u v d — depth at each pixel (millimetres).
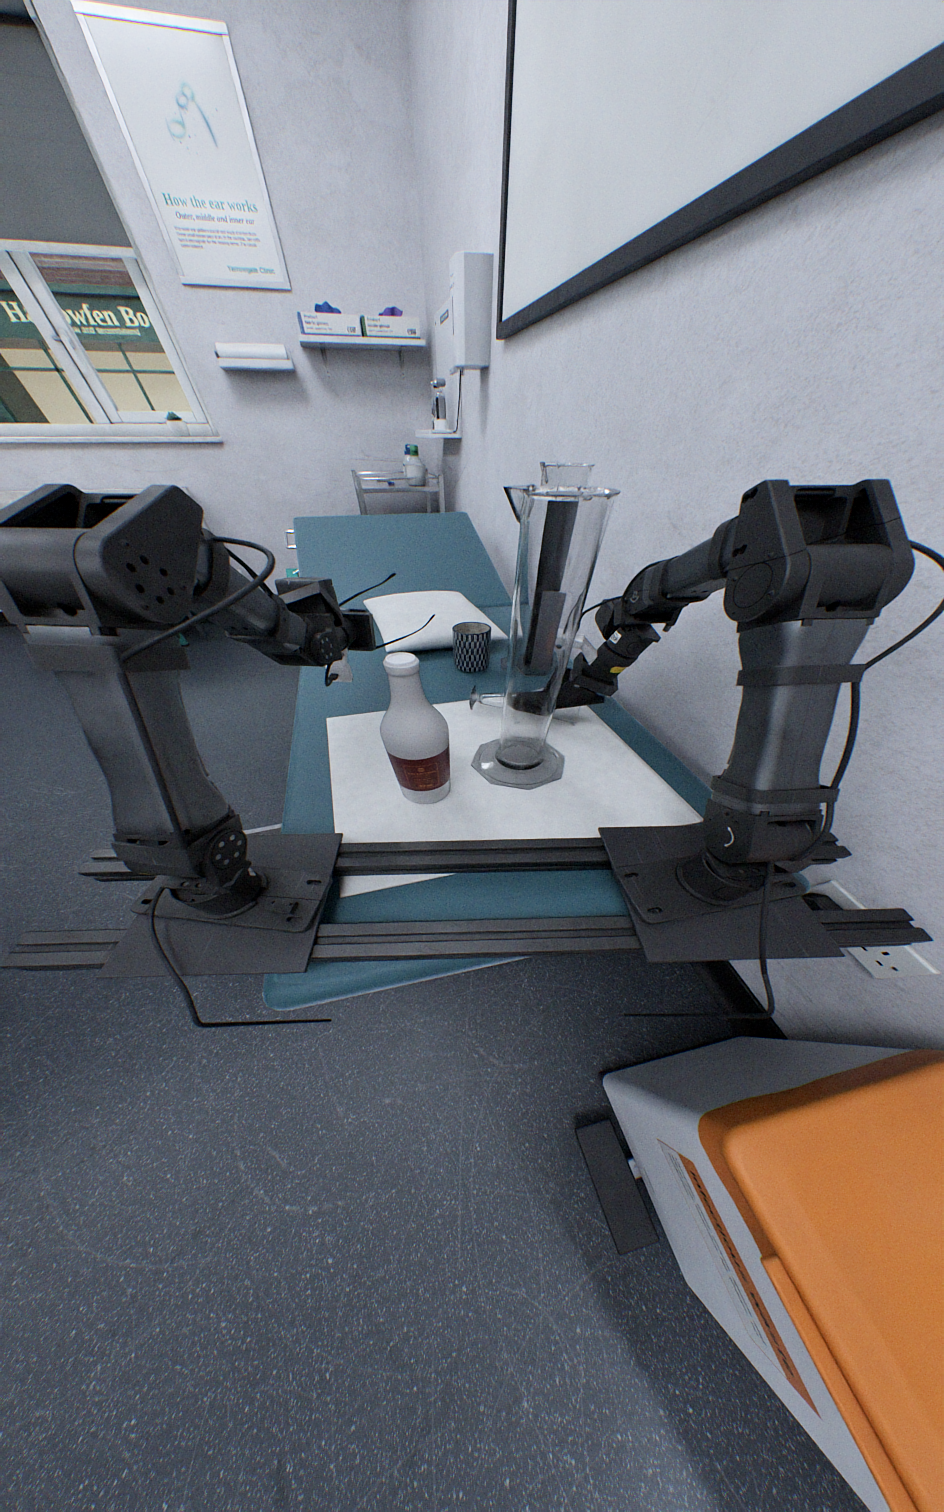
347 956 364
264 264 1463
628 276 617
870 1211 296
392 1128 649
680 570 389
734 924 382
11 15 1094
